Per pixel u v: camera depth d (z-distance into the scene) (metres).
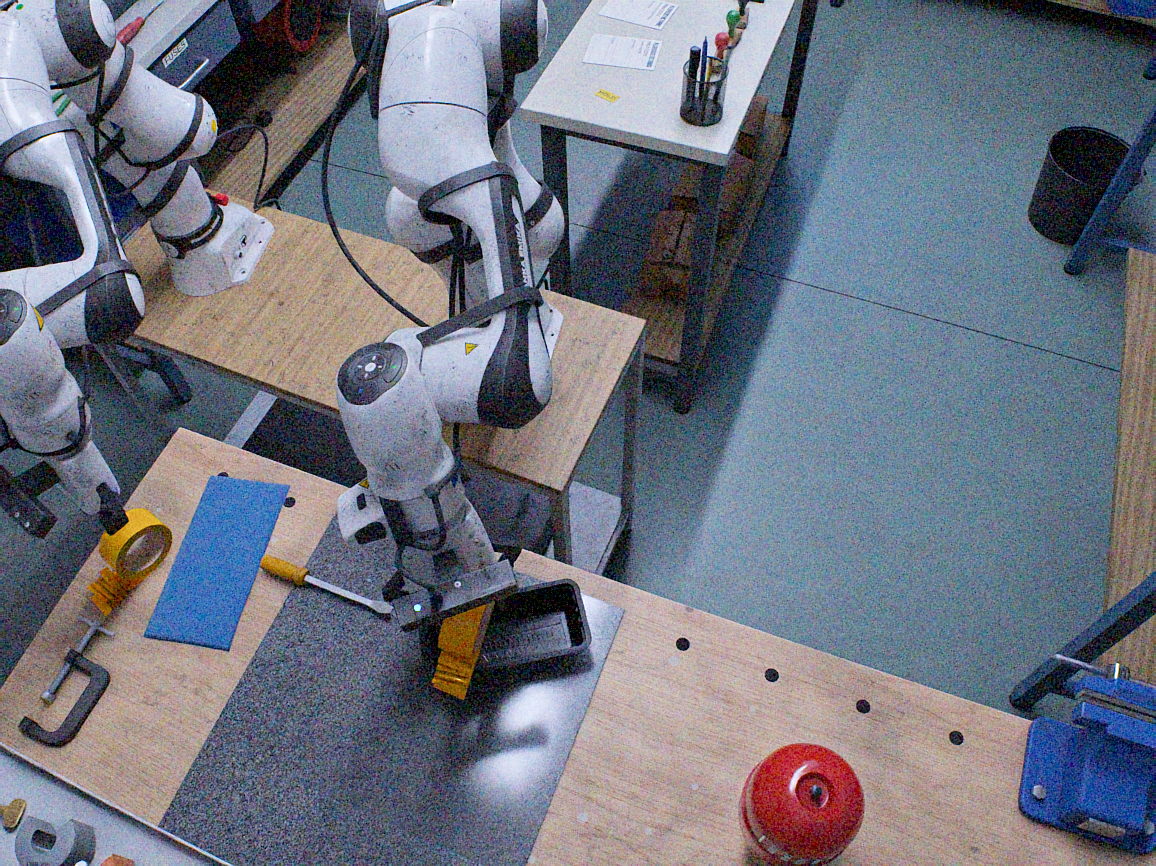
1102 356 2.501
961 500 2.270
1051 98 3.131
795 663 1.163
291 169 3.036
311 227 1.753
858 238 2.773
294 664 1.181
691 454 2.371
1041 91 3.153
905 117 3.084
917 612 2.113
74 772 1.110
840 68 3.243
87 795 0.761
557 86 1.791
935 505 2.265
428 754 1.113
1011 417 2.400
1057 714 1.967
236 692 1.162
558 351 1.565
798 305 2.633
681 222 2.404
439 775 1.098
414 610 0.892
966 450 2.349
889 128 3.053
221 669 1.182
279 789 1.093
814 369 2.507
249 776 1.102
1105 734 0.982
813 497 2.290
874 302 2.631
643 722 1.129
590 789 1.087
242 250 1.689
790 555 2.206
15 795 0.761
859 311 2.614
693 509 2.283
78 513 2.333
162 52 1.972
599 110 1.745
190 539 1.286
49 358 0.919
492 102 1.098
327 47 3.150
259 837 1.062
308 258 1.707
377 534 0.896
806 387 2.475
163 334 1.619
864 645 2.075
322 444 2.126
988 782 1.071
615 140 1.738
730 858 1.038
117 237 1.024
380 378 0.805
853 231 2.790
